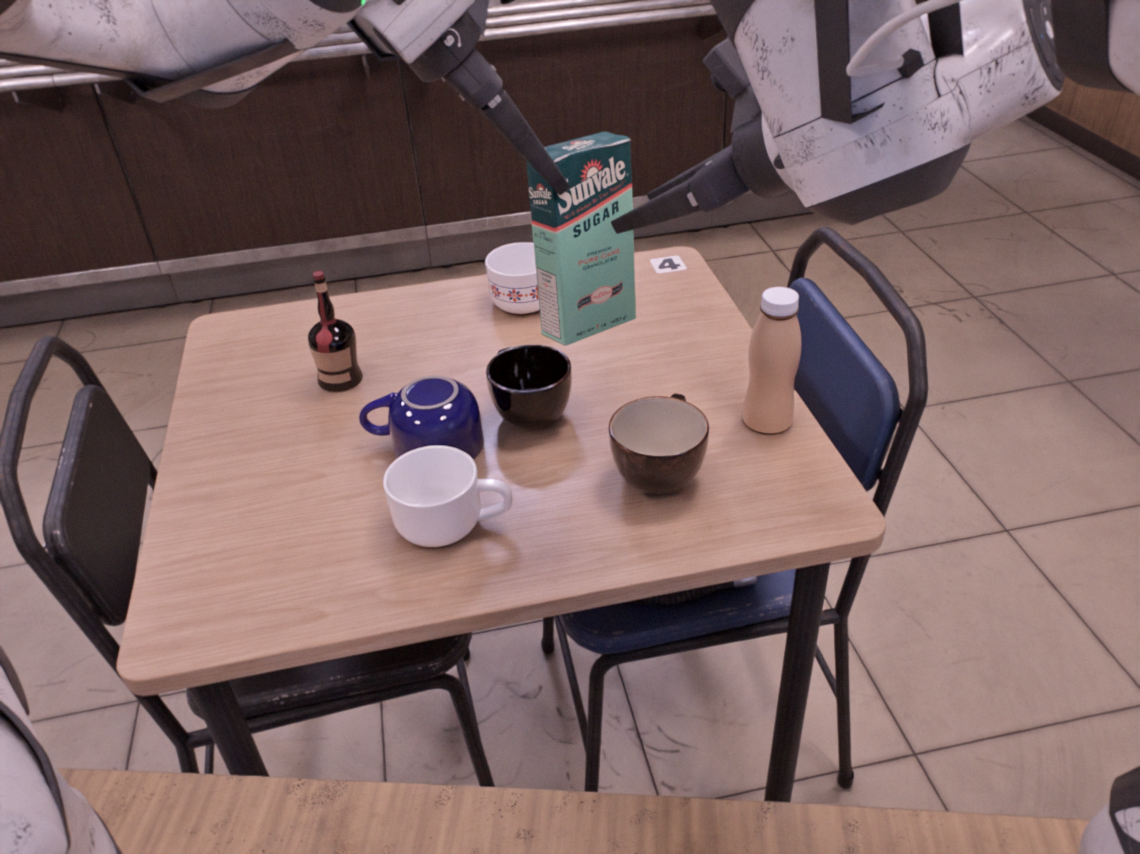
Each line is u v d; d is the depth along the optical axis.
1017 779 1.586
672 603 1.288
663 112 2.869
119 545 1.160
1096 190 3.309
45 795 0.447
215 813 0.813
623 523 1.037
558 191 0.803
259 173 2.730
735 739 1.670
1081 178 3.392
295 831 0.796
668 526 1.030
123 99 2.423
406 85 2.667
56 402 2.605
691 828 0.780
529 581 0.977
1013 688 1.726
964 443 2.274
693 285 1.441
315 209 2.827
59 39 0.540
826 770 1.615
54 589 1.017
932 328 2.677
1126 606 1.862
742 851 0.762
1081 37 0.361
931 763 1.616
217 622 0.955
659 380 1.248
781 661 1.797
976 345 2.599
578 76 2.751
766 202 3.209
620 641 1.261
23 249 2.723
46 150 2.578
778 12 0.504
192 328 1.414
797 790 1.589
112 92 2.337
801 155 0.537
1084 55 0.365
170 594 0.988
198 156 2.667
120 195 2.688
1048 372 2.483
